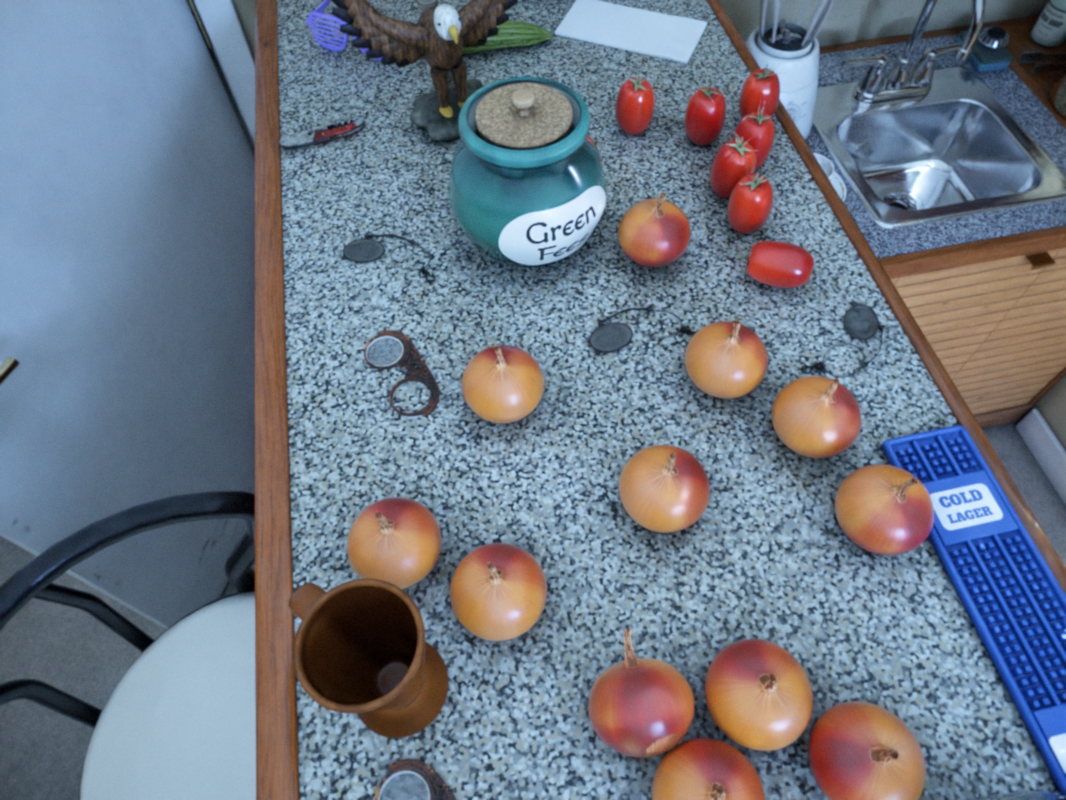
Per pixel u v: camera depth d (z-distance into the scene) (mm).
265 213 884
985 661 596
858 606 622
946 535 643
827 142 1340
